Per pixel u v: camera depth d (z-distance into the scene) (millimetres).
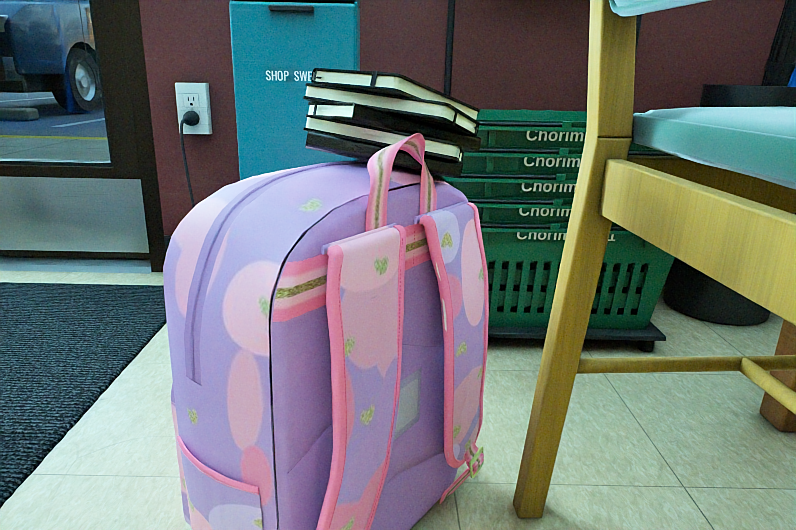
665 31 1309
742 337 1196
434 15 1300
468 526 681
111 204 1512
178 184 1427
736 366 651
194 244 474
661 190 455
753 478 773
